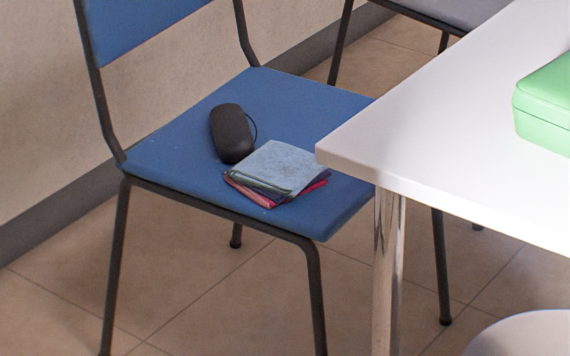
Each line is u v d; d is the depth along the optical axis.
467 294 2.355
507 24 1.751
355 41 3.349
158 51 2.639
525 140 1.459
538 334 1.557
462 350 2.206
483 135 1.469
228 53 2.864
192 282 2.380
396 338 1.606
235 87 2.136
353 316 2.293
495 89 1.574
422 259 2.457
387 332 1.592
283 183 1.813
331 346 2.214
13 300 2.316
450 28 2.419
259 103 2.085
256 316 2.289
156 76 2.658
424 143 1.451
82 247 2.478
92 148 2.544
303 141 1.973
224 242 2.502
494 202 1.339
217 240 2.508
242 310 2.305
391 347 1.608
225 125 1.938
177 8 1.990
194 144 1.962
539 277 2.404
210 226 2.553
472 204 1.338
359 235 2.530
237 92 2.120
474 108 1.528
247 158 1.878
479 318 2.289
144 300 2.326
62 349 2.191
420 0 2.477
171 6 1.975
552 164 1.411
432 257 2.463
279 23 3.010
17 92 2.305
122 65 2.549
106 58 1.854
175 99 2.741
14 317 2.269
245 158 1.882
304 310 2.307
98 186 2.595
